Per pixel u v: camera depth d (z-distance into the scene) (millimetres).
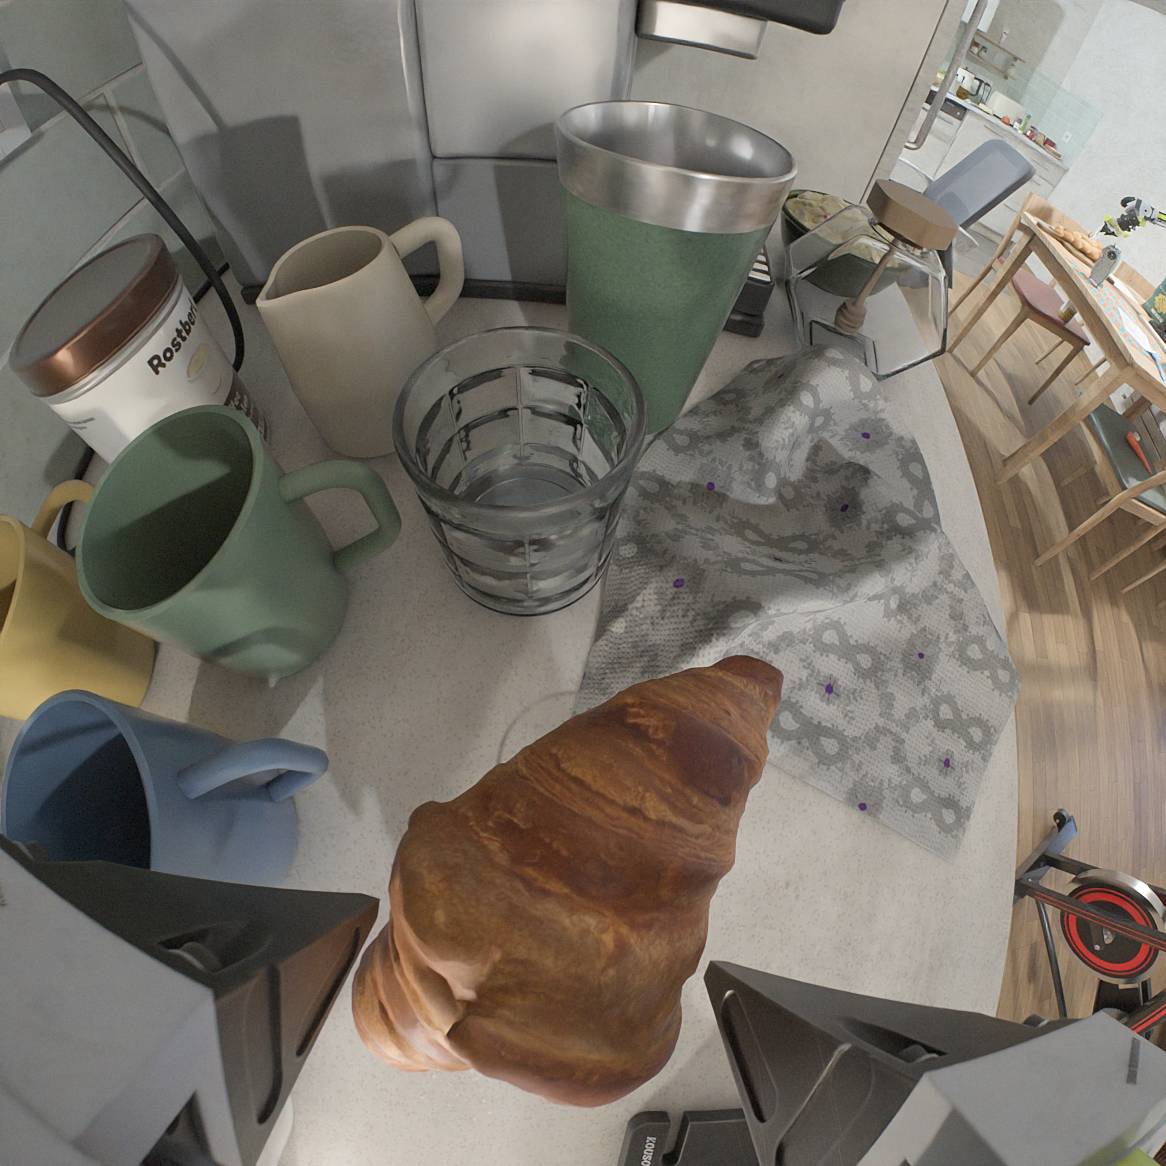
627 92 204
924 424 285
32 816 101
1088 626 1274
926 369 308
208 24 96
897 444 239
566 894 76
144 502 153
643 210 131
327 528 232
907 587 225
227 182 193
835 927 181
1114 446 990
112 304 116
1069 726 1142
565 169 134
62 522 221
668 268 152
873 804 198
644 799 80
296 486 147
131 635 184
